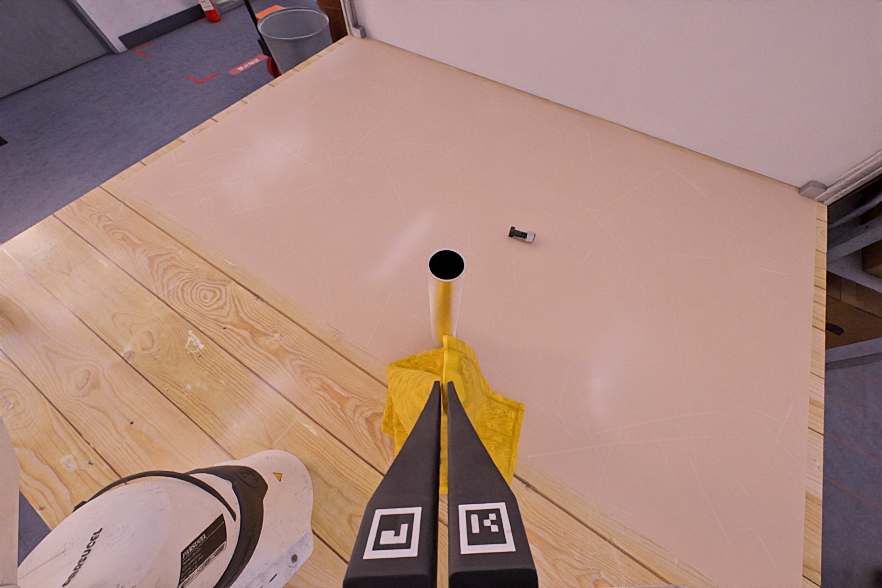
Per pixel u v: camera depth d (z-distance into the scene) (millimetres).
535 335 519
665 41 635
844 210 1055
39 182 1808
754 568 378
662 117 739
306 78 885
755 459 435
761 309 549
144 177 685
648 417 460
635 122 779
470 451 114
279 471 380
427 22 870
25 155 1917
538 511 403
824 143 623
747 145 692
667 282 573
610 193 682
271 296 549
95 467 420
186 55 2515
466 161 725
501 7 746
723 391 479
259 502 311
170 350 499
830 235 1001
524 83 853
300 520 373
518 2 720
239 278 565
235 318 527
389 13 910
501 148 750
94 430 442
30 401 459
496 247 606
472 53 868
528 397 471
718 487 418
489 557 74
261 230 618
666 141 773
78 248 592
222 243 601
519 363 496
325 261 585
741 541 390
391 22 928
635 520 399
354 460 428
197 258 585
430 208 653
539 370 491
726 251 610
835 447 1192
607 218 647
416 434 128
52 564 189
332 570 372
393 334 517
